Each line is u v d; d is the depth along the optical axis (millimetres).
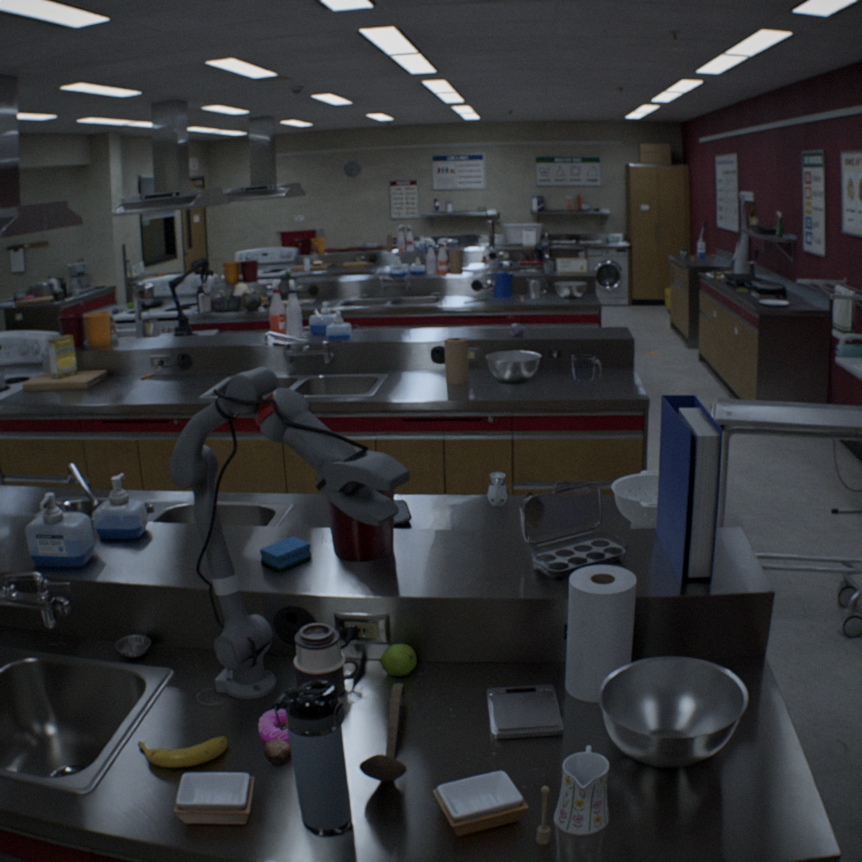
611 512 2537
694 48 5253
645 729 1482
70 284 9348
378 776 1343
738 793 1277
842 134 5604
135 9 3469
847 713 2864
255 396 1460
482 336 4542
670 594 1691
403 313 6809
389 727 1501
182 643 1845
